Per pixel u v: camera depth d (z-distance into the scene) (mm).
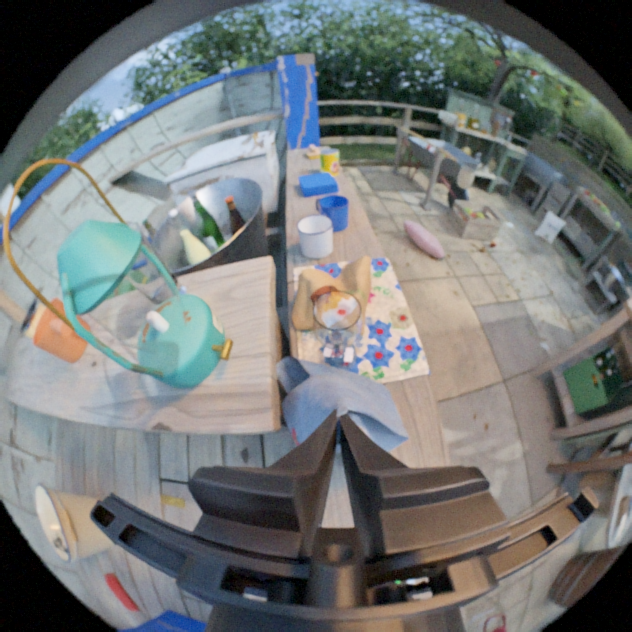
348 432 88
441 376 1202
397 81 2409
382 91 2954
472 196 2345
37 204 353
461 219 1737
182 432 221
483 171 2240
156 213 1129
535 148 1967
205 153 777
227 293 321
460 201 1752
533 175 1974
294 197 686
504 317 1381
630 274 923
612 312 1251
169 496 379
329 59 2133
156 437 460
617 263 1242
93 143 564
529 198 2422
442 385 1176
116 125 661
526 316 1376
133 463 414
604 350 751
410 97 2731
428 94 2704
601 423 522
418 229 1631
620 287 1073
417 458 299
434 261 1671
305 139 976
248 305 307
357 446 76
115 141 755
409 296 1498
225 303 312
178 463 431
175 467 424
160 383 250
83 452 397
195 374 230
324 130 3681
